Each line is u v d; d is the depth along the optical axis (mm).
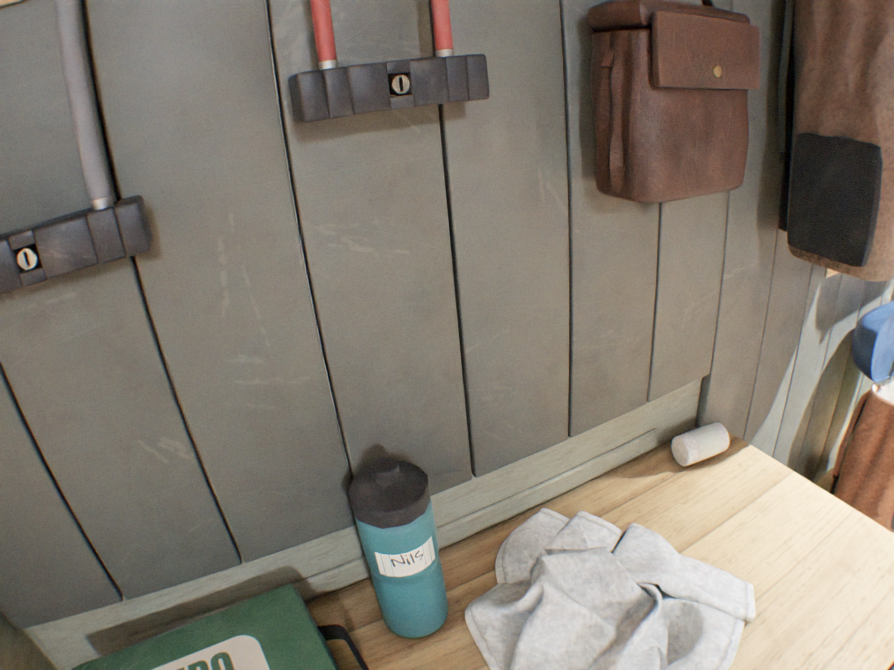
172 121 338
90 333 359
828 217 559
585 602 515
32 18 265
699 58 407
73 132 307
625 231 568
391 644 509
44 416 358
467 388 544
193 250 378
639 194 454
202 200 368
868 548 527
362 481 469
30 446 358
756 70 446
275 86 379
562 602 476
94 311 355
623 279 591
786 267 752
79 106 269
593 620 486
